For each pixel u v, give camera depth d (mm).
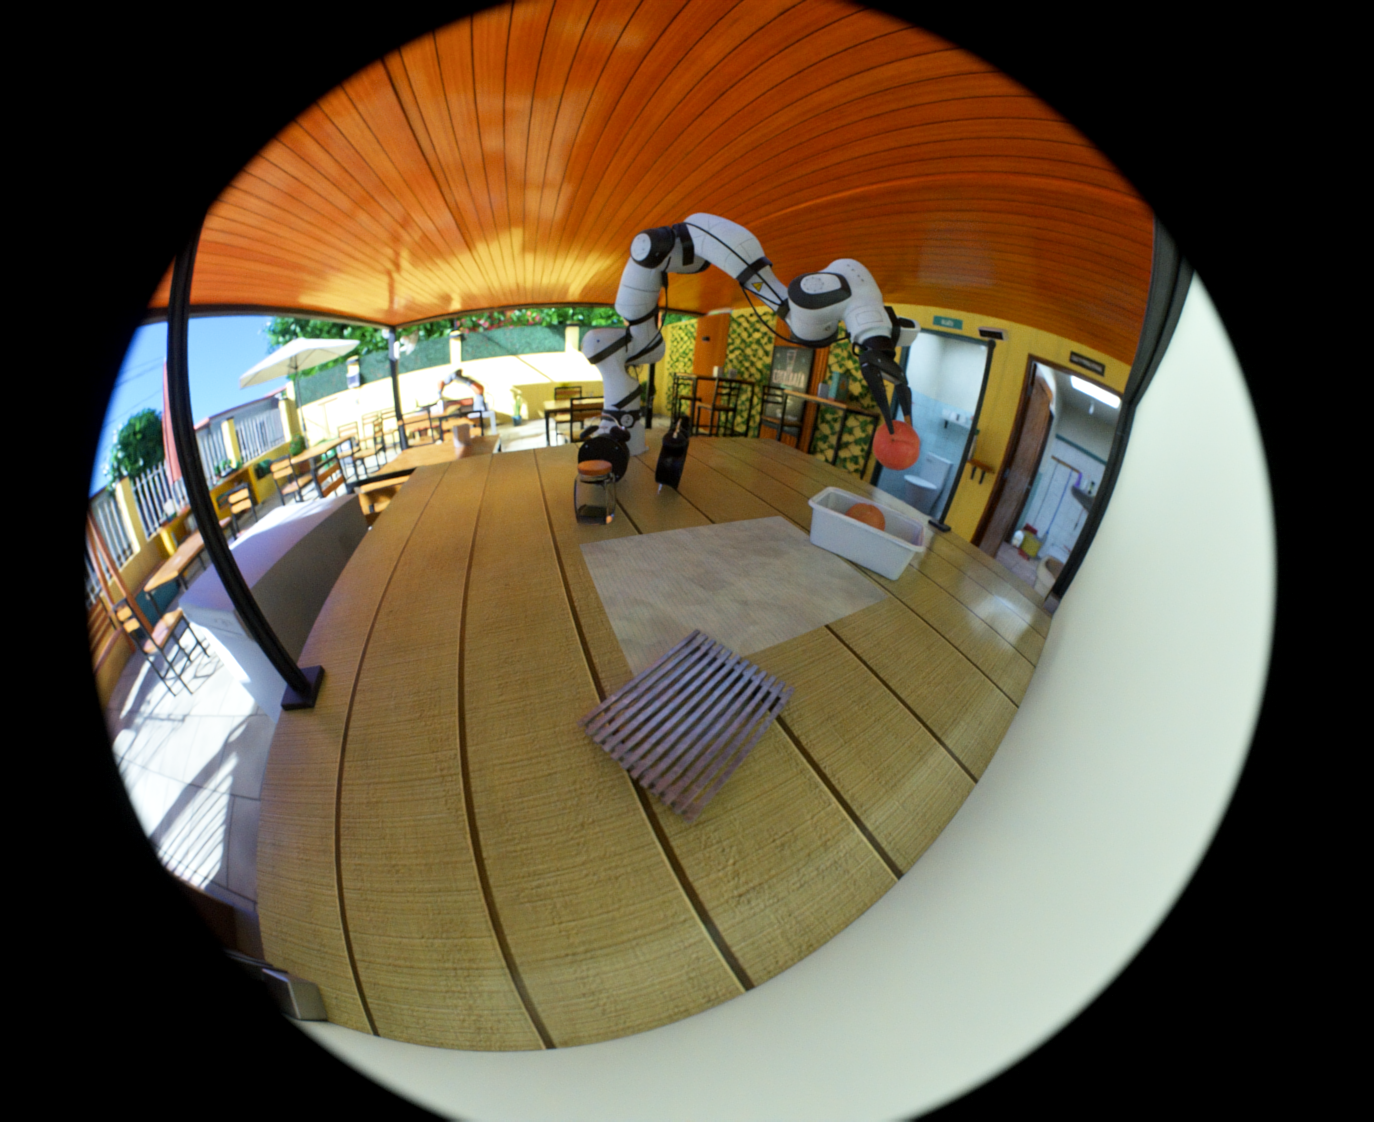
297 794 126
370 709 235
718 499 741
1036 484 3004
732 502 734
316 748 174
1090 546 380
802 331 515
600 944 126
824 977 79
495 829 184
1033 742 158
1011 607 486
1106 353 591
